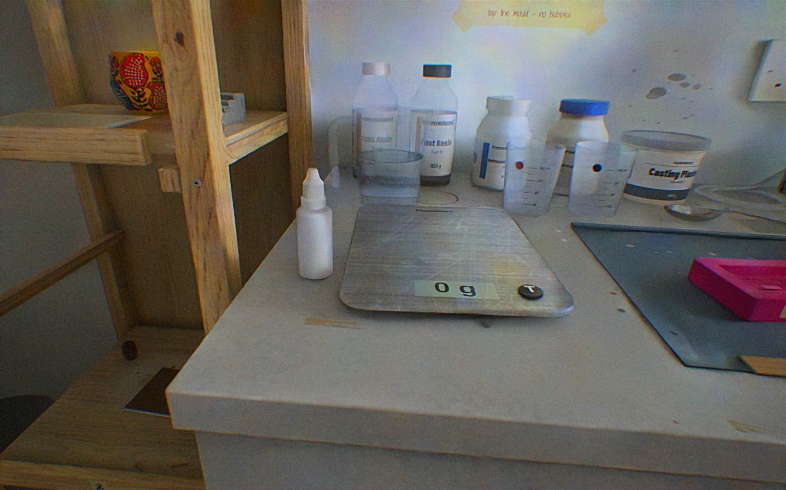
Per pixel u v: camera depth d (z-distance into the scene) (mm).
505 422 227
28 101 755
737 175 706
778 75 635
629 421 227
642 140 559
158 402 690
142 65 577
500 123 590
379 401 235
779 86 641
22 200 836
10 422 936
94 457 599
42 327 961
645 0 620
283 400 235
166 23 319
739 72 646
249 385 243
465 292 311
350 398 236
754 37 627
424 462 258
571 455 233
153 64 586
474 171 636
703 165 705
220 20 652
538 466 251
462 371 259
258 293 337
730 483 244
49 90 744
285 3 610
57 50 662
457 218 457
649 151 558
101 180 771
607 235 468
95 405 687
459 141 721
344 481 270
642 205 577
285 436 245
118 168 763
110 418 663
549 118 695
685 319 317
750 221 529
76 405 686
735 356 278
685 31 631
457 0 639
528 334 297
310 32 673
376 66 583
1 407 919
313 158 754
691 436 221
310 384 246
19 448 609
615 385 252
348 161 751
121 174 767
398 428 235
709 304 338
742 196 632
